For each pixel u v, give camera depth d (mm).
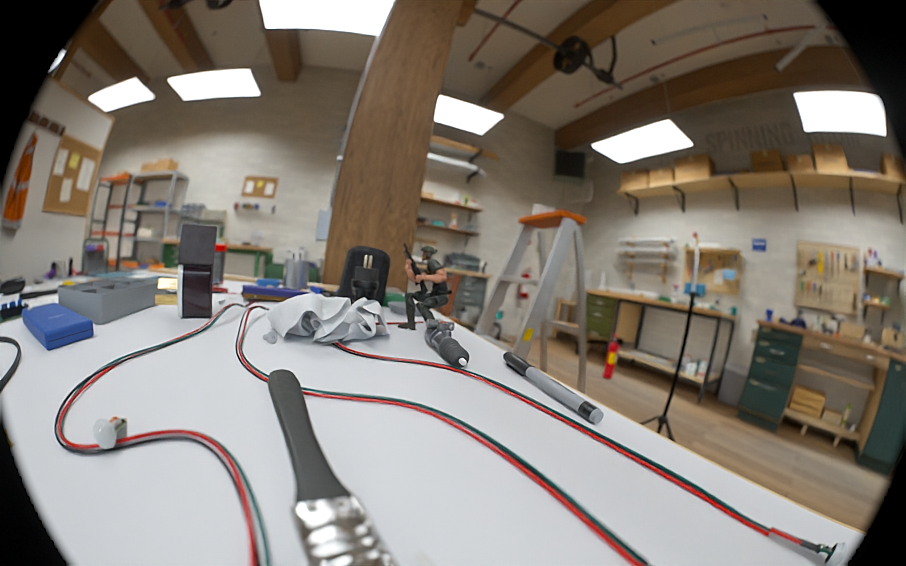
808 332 1091
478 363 295
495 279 4441
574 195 4780
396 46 797
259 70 2688
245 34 1910
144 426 73
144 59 1268
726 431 1461
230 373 161
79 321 94
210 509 56
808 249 1346
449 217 4061
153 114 2071
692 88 1945
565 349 4102
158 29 811
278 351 227
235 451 91
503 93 3223
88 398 58
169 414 92
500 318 4093
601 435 153
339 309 270
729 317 2079
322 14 1312
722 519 66
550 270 1085
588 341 3915
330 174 3408
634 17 1335
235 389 143
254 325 290
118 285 193
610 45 2079
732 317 2124
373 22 1496
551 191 4598
